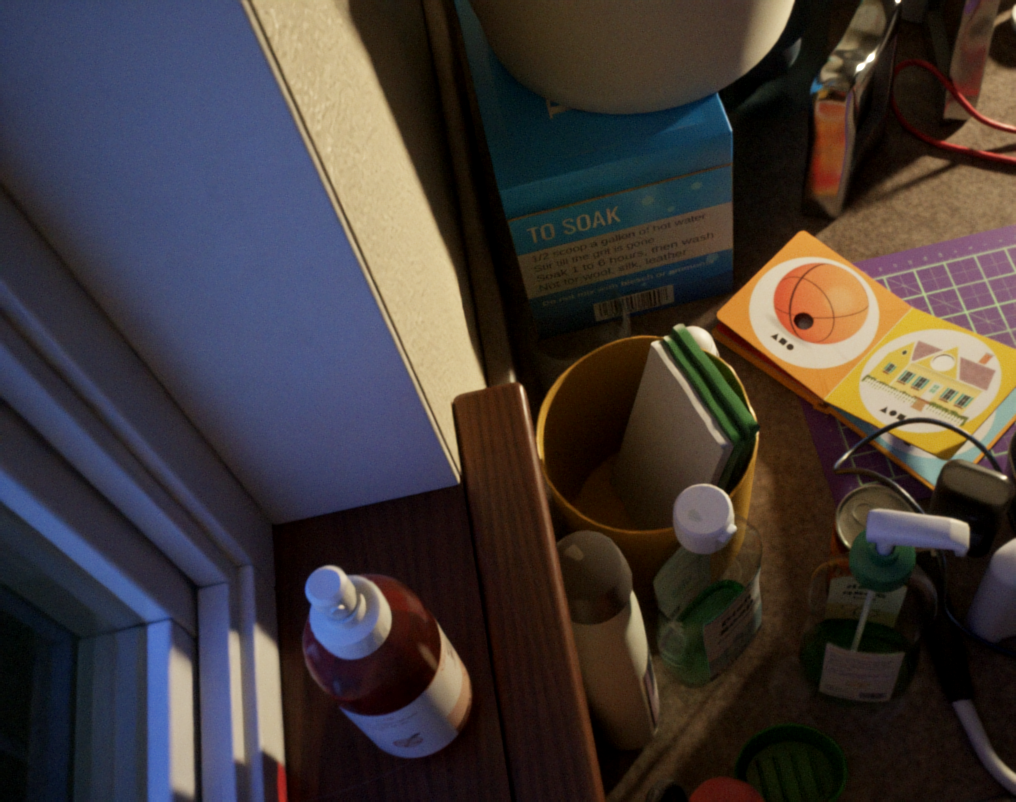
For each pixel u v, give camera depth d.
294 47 0.407
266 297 0.462
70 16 0.341
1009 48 1.114
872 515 0.639
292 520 0.618
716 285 1.019
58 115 0.371
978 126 1.076
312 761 0.557
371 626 0.449
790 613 0.886
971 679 0.842
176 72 0.364
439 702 0.503
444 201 0.898
